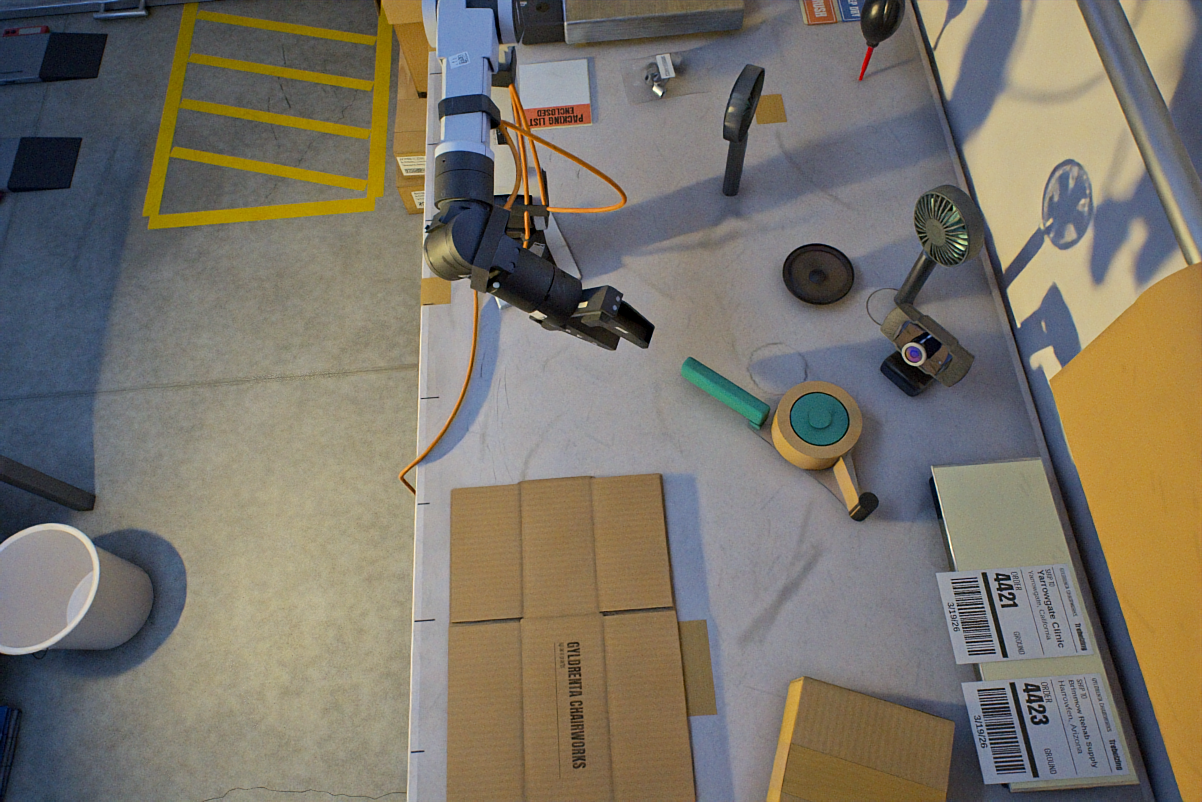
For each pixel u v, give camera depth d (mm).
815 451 985
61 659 1869
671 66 1264
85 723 1809
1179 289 512
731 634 956
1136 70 593
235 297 2244
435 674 954
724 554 994
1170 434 523
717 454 1047
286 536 1961
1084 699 853
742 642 952
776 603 968
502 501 1028
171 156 2457
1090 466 620
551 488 1032
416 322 2184
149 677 1843
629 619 961
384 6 1952
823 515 1008
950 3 1228
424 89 2241
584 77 1314
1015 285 1099
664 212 1203
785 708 912
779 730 912
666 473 1040
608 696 928
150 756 1775
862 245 1163
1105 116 877
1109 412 589
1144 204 825
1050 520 932
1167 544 536
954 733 902
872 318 1115
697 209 1202
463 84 763
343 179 2389
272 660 1845
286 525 1972
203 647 1864
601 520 1012
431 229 755
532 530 1011
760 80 1030
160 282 2277
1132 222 846
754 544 998
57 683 1847
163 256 2312
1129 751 833
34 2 2700
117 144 2490
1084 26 902
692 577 985
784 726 887
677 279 1155
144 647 1870
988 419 1048
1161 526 541
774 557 990
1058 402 658
